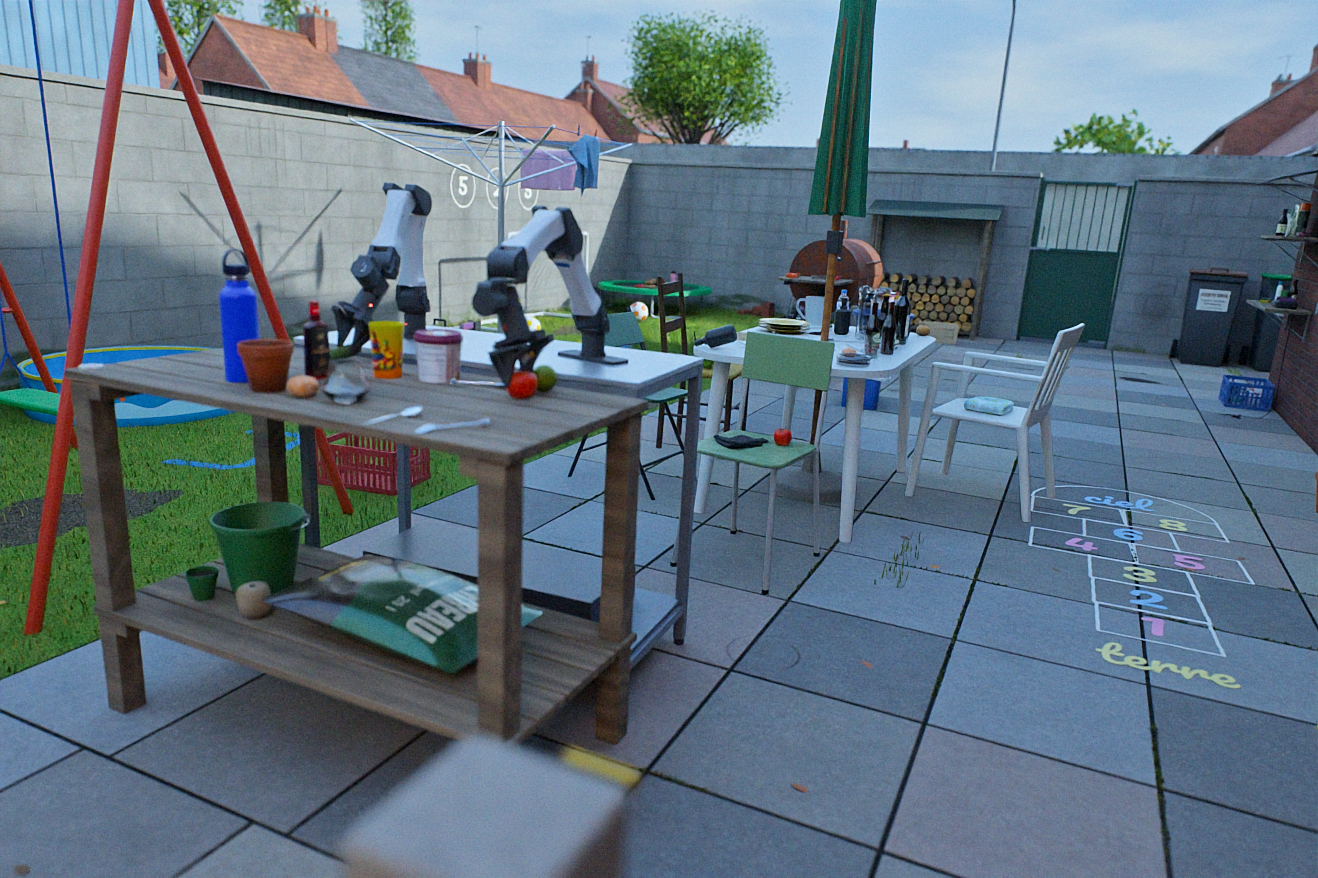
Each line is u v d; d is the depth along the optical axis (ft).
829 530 12.436
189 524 11.418
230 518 7.598
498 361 6.423
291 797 6.430
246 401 5.998
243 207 21.770
